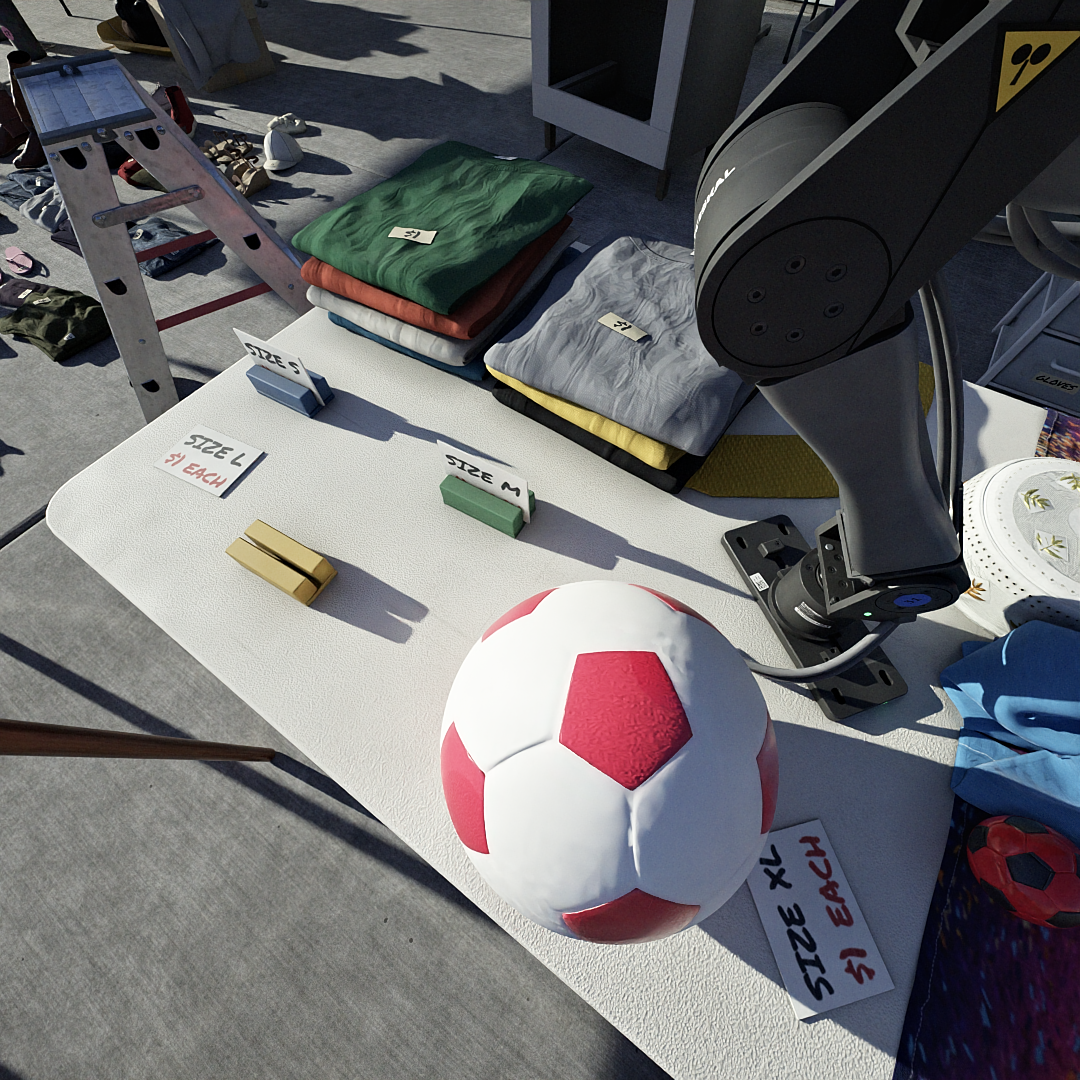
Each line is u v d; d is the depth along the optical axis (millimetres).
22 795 1044
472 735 239
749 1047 304
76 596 1275
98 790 1047
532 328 518
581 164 2405
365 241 549
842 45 157
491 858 229
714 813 210
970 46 108
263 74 3000
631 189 2279
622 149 2125
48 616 1248
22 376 1694
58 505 516
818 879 345
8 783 1056
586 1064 829
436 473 531
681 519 498
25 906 947
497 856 224
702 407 457
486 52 3169
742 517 499
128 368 1209
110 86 1040
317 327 657
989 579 411
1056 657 355
